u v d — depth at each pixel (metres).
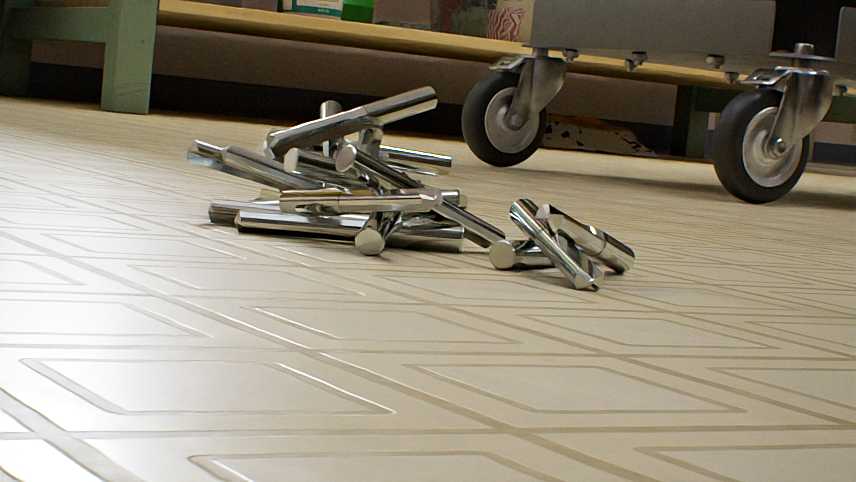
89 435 0.249
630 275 0.607
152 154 1.210
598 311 0.480
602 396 0.331
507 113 1.682
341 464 0.246
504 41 2.776
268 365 0.328
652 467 0.266
